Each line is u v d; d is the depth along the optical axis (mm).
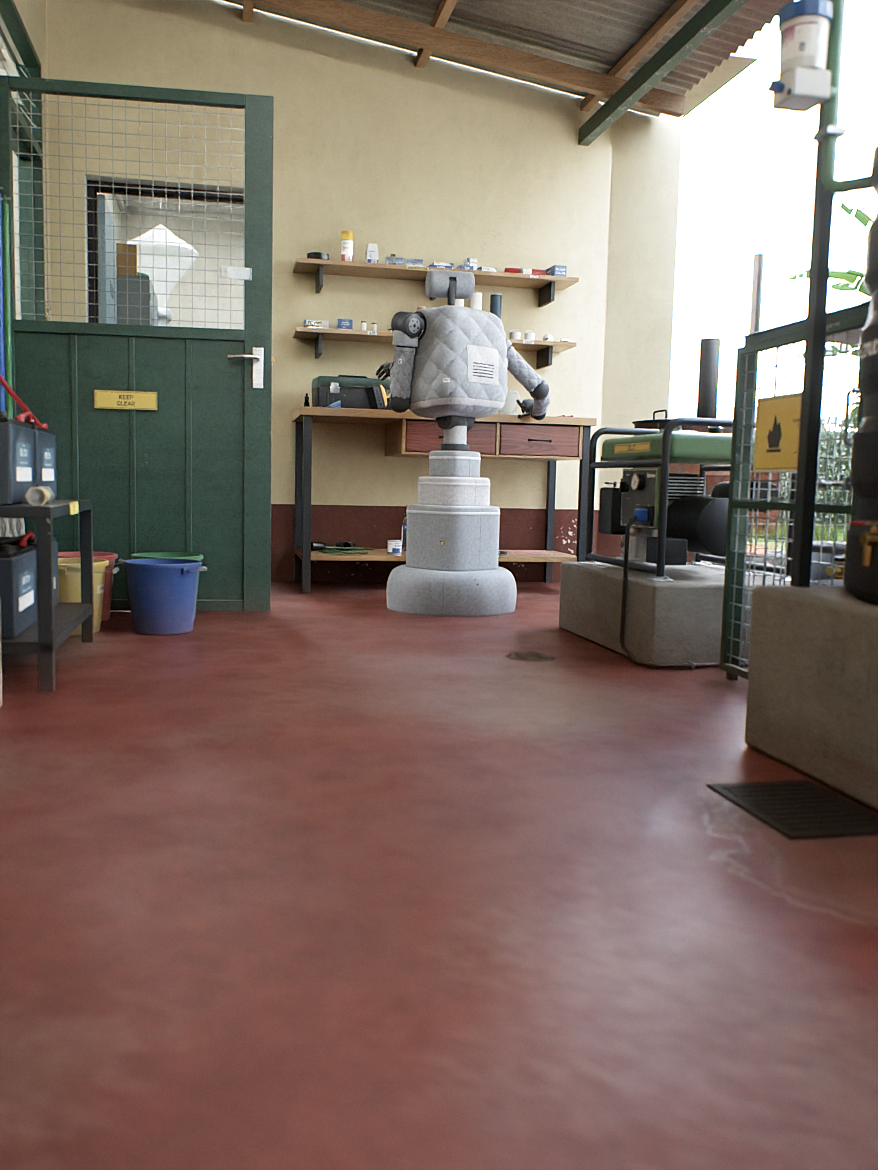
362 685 2654
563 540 5636
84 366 3858
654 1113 865
